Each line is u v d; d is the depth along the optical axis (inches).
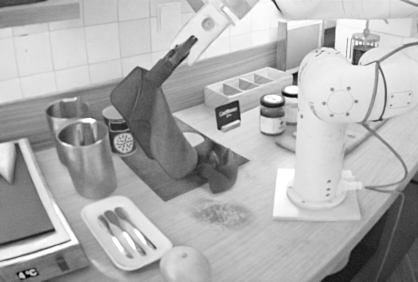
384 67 20.45
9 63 24.52
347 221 23.03
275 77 50.52
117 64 34.33
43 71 27.53
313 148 23.76
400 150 33.47
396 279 46.85
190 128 36.78
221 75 45.85
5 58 24.16
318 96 20.09
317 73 21.04
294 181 25.92
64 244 13.95
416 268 48.91
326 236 21.39
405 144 34.65
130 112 21.52
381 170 29.99
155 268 16.68
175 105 40.41
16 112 24.71
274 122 35.73
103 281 14.27
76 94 30.13
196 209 23.59
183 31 20.88
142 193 24.48
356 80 20.11
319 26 58.18
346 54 58.64
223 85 44.68
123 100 21.15
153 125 23.17
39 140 26.67
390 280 46.81
